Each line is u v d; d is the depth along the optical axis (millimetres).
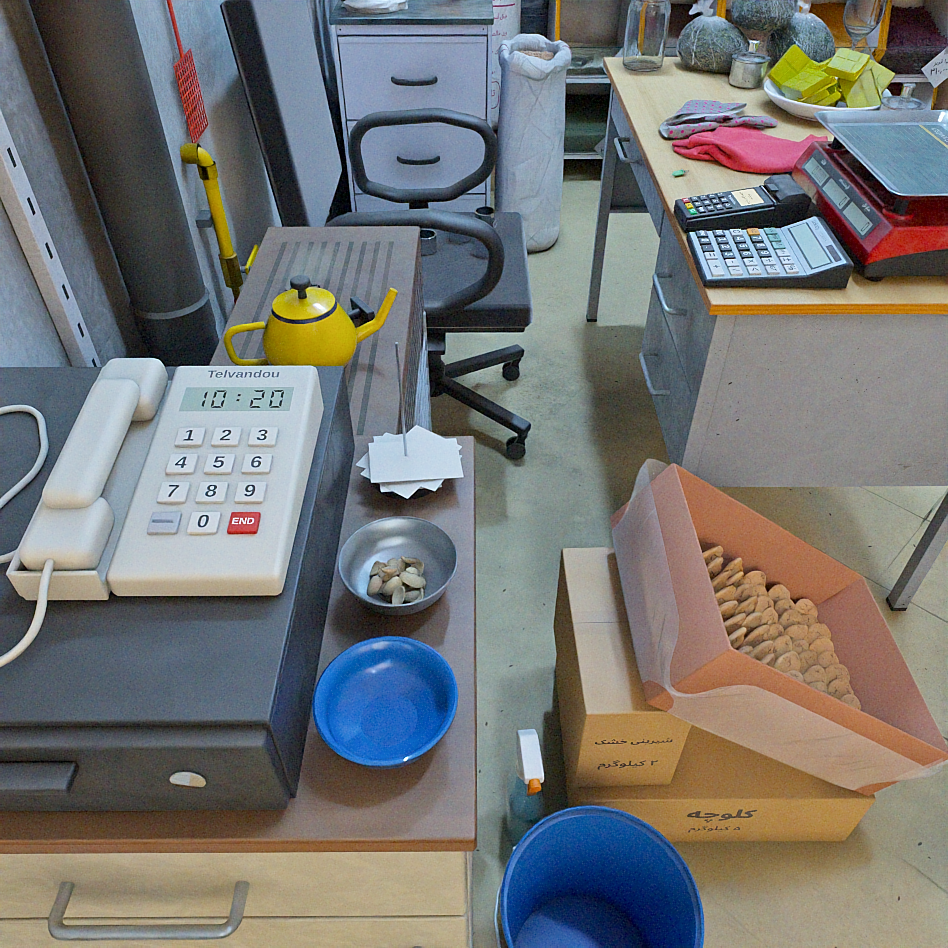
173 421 591
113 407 562
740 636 1113
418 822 510
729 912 1202
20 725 456
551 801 1330
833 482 1380
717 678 959
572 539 1775
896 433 1304
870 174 1208
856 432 1303
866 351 1193
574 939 1172
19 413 666
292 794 518
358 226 1430
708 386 1232
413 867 553
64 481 515
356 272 1216
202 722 455
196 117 1325
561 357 2311
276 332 949
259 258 1251
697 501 1217
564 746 1374
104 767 466
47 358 878
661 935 1098
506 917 965
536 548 1755
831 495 1880
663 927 1088
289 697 503
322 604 614
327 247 1279
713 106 1666
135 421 609
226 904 600
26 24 839
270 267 1229
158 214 963
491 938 1176
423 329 1450
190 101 1296
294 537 549
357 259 1248
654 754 1128
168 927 546
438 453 745
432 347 1642
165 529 525
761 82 1804
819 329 1167
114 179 919
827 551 1748
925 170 1136
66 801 496
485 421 2089
